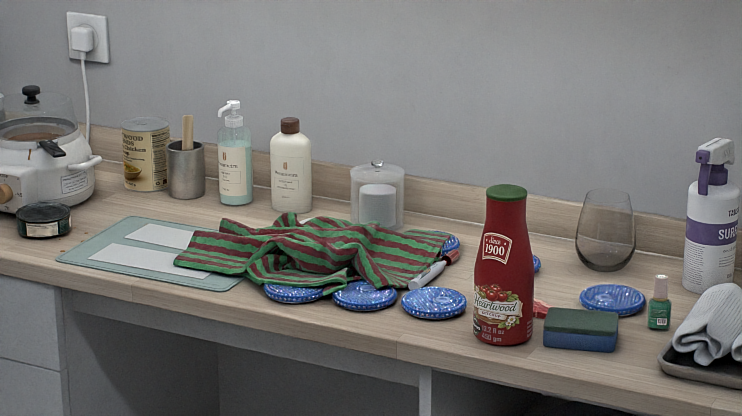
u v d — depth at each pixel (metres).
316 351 2.271
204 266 2.356
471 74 2.498
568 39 2.405
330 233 2.395
